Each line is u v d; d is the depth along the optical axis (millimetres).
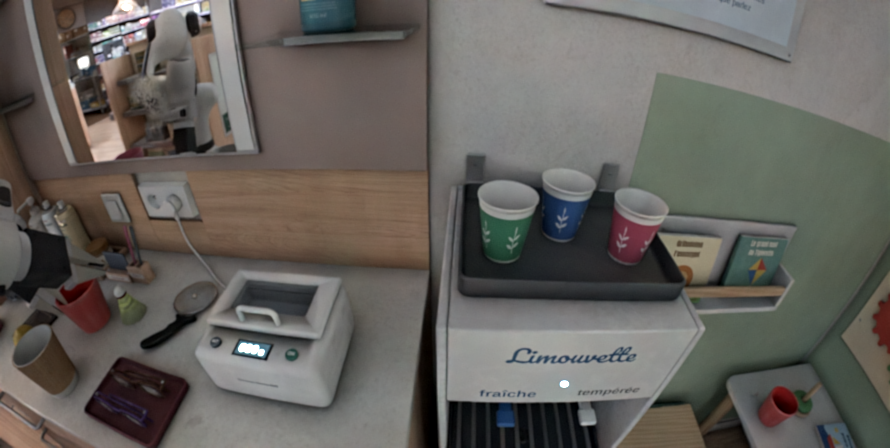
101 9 397
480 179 635
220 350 433
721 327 868
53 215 598
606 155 602
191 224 701
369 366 557
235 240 722
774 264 687
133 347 522
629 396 458
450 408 690
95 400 412
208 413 453
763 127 542
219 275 702
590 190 475
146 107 516
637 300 410
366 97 534
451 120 579
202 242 730
